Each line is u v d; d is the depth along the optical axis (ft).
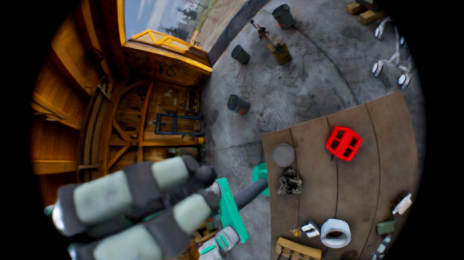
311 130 0.809
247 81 4.899
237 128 5.527
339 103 1.586
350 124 0.452
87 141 1.844
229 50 6.579
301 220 0.691
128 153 5.599
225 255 5.764
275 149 1.013
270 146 1.257
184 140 9.969
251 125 4.656
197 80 10.726
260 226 3.461
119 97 5.370
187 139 10.249
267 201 3.488
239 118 5.411
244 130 5.051
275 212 1.023
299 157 0.907
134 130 6.428
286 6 1.524
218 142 7.288
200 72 9.487
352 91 1.177
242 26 5.082
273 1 2.334
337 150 0.522
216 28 10.235
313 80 2.193
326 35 1.266
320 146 0.715
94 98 2.138
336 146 0.561
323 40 1.444
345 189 0.407
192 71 9.054
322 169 0.665
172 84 9.910
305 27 1.768
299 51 2.358
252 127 4.599
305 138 0.865
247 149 4.813
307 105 2.489
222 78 7.250
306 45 2.048
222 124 6.902
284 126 3.247
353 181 0.359
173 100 10.009
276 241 0.839
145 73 6.982
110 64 3.416
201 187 0.173
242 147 5.123
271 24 3.050
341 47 1.030
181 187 0.195
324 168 0.648
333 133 0.565
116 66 4.243
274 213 1.032
